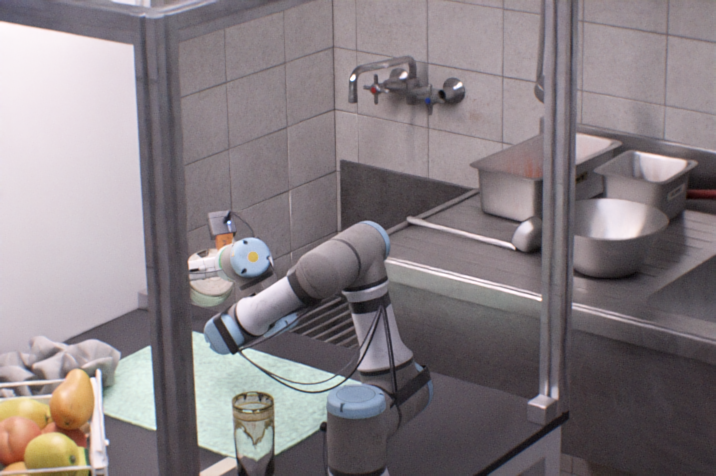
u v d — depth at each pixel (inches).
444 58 167.18
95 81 139.78
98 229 143.23
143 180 91.92
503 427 127.42
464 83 166.64
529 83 162.40
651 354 130.18
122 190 144.56
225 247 123.01
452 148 169.53
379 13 170.17
